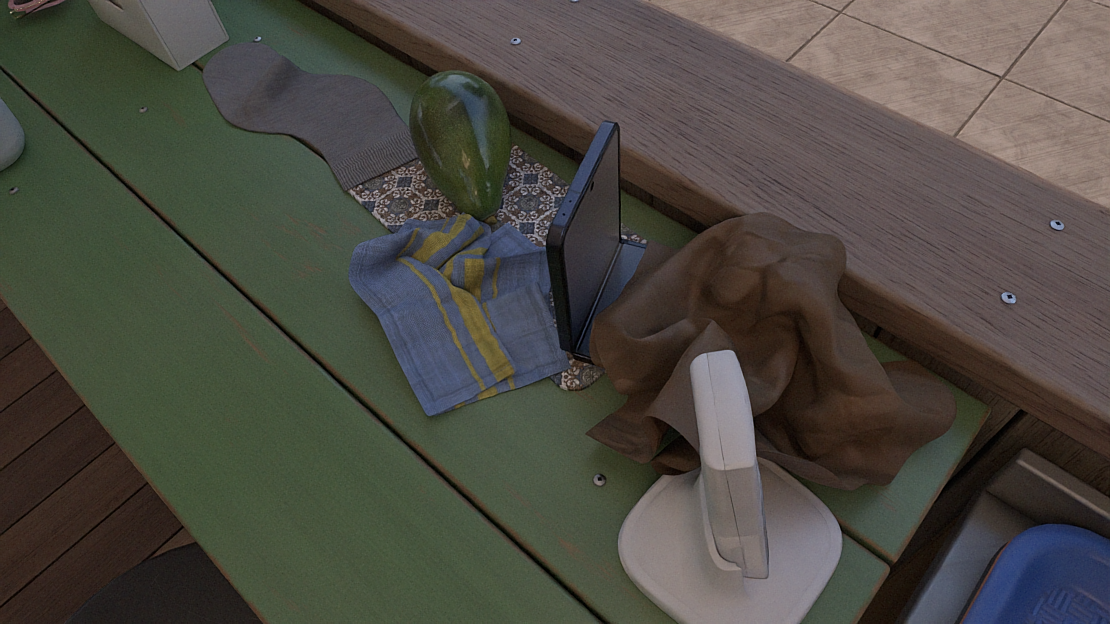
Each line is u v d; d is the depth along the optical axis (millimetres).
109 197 615
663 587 396
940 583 448
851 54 2112
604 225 478
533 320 504
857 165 512
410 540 435
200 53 714
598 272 497
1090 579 417
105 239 588
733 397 270
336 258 561
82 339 533
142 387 507
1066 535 420
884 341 510
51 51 742
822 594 403
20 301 558
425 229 527
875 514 425
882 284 455
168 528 1441
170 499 459
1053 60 2045
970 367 442
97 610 630
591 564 420
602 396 480
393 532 438
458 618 408
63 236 593
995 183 495
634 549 411
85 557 1418
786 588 388
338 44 713
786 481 423
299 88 672
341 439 475
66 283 565
